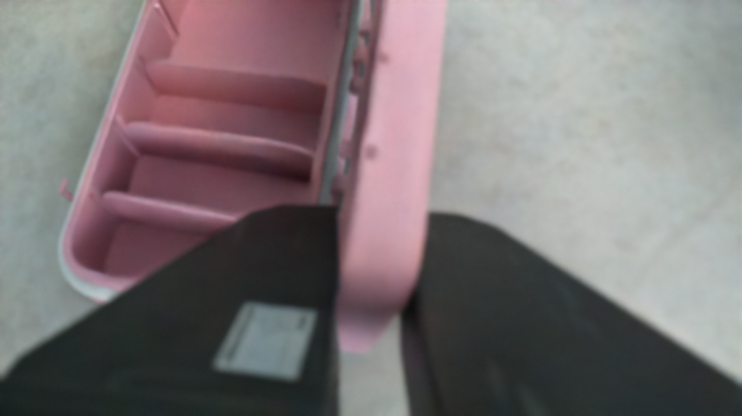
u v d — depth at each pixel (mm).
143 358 78
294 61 207
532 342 80
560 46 188
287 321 85
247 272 100
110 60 228
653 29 184
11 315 189
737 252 151
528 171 173
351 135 186
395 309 95
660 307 150
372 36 176
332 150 167
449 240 110
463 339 80
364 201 94
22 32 246
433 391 72
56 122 220
